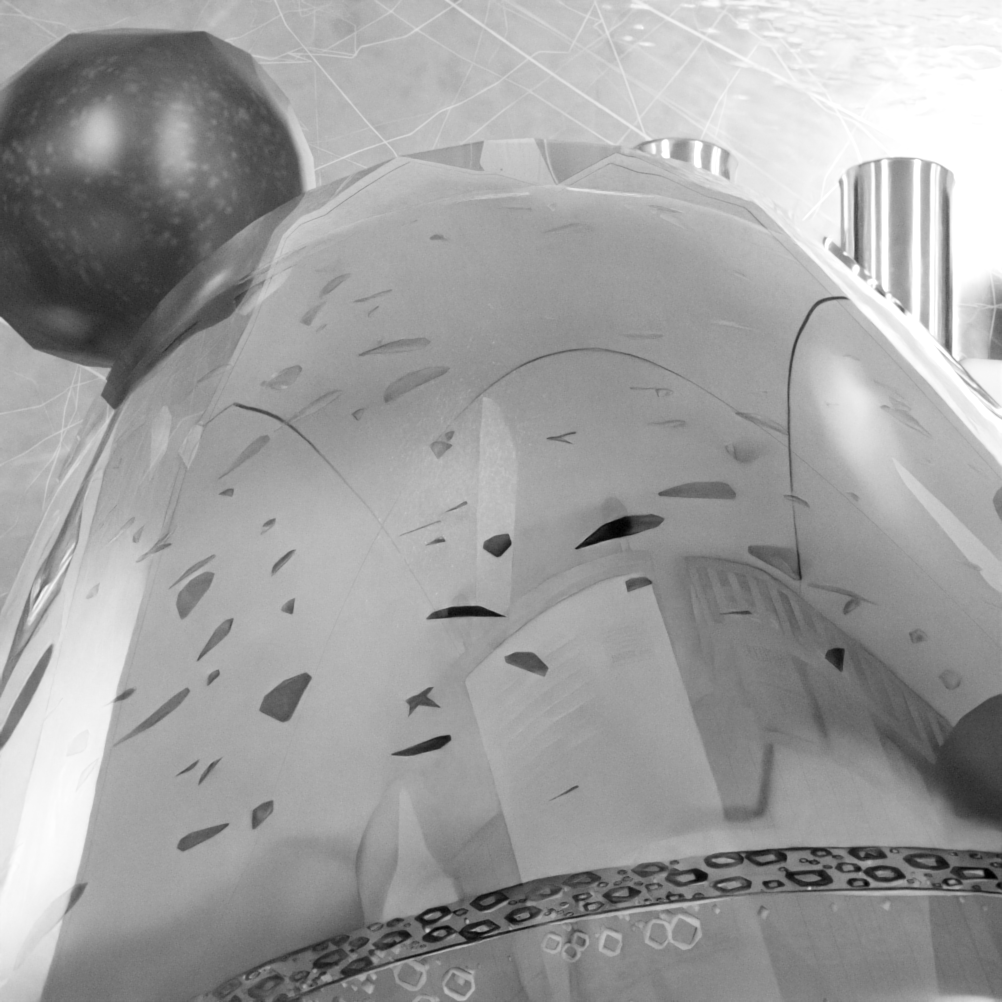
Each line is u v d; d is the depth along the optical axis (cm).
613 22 42.5
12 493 39.6
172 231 23.1
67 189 23.1
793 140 42.4
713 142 39.1
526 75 42.1
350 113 41.6
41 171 23.2
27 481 39.6
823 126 42.5
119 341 23.9
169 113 23.2
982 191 42.6
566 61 42.3
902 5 43.2
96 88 23.2
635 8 42.6
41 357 40.1
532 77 42.1
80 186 23.0
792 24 42.9
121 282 23.3
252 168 23.6
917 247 39.1
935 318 38.9
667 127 42.2
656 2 42.7
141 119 23.1
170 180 23.1
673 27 42.6
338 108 41.6
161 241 23.1
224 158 23.3
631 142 42.1
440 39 42.1
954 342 42.0
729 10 42.8
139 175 23.0
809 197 42.2
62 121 23.2
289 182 24.0
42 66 23.7
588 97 42.2
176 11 41.7
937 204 39.4
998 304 42.2
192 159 23.1
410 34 42.1
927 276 39.0
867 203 39.4
